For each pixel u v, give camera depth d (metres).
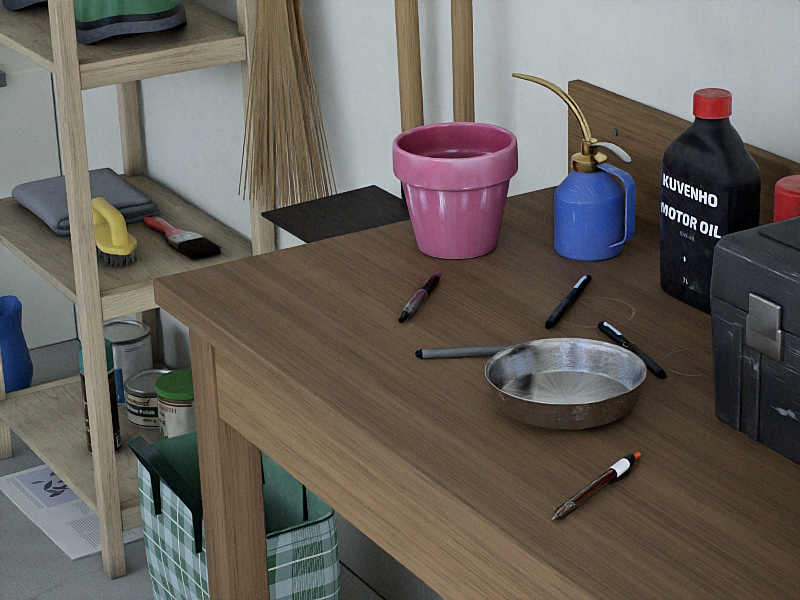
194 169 3.570
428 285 2.174
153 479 2.991
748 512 1.704
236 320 2.131
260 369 2.045
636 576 1.611
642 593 1.587
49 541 3.487
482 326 2.095
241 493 2.312
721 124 2.054
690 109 2.294
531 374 1.949
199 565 2.923
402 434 1.864
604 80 2.428
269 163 3.155
